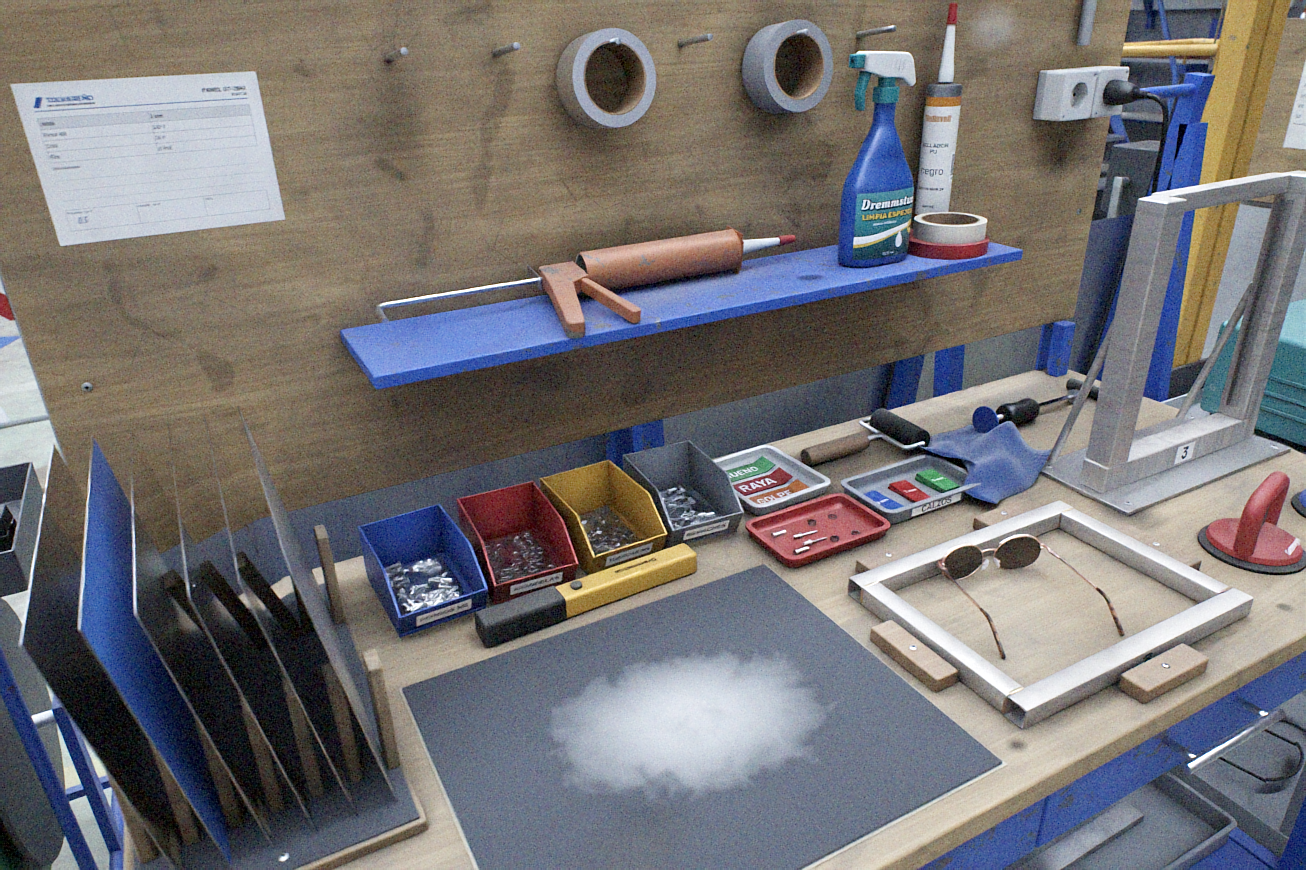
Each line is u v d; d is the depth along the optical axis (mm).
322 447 1077
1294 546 1098
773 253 1287
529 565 1131
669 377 1281
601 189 1126
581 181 1109
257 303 983
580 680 940
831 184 1291
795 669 946
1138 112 5961
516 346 964
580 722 885
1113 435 1224
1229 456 1349
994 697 887
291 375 1029
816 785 804
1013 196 1474
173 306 945
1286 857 1461
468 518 1111
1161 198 1110
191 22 862
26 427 3854
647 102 1047
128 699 646
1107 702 894
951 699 904
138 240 908
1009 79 1378
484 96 1017
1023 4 1337
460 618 1050
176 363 967
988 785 804
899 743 847
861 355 1444
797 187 1265
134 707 652
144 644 753
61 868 1818
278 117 927
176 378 972
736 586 1085
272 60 905
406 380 912
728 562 1140
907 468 1326
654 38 1086
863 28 1220
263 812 760
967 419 1510
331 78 937
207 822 715
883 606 1013
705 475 1262
